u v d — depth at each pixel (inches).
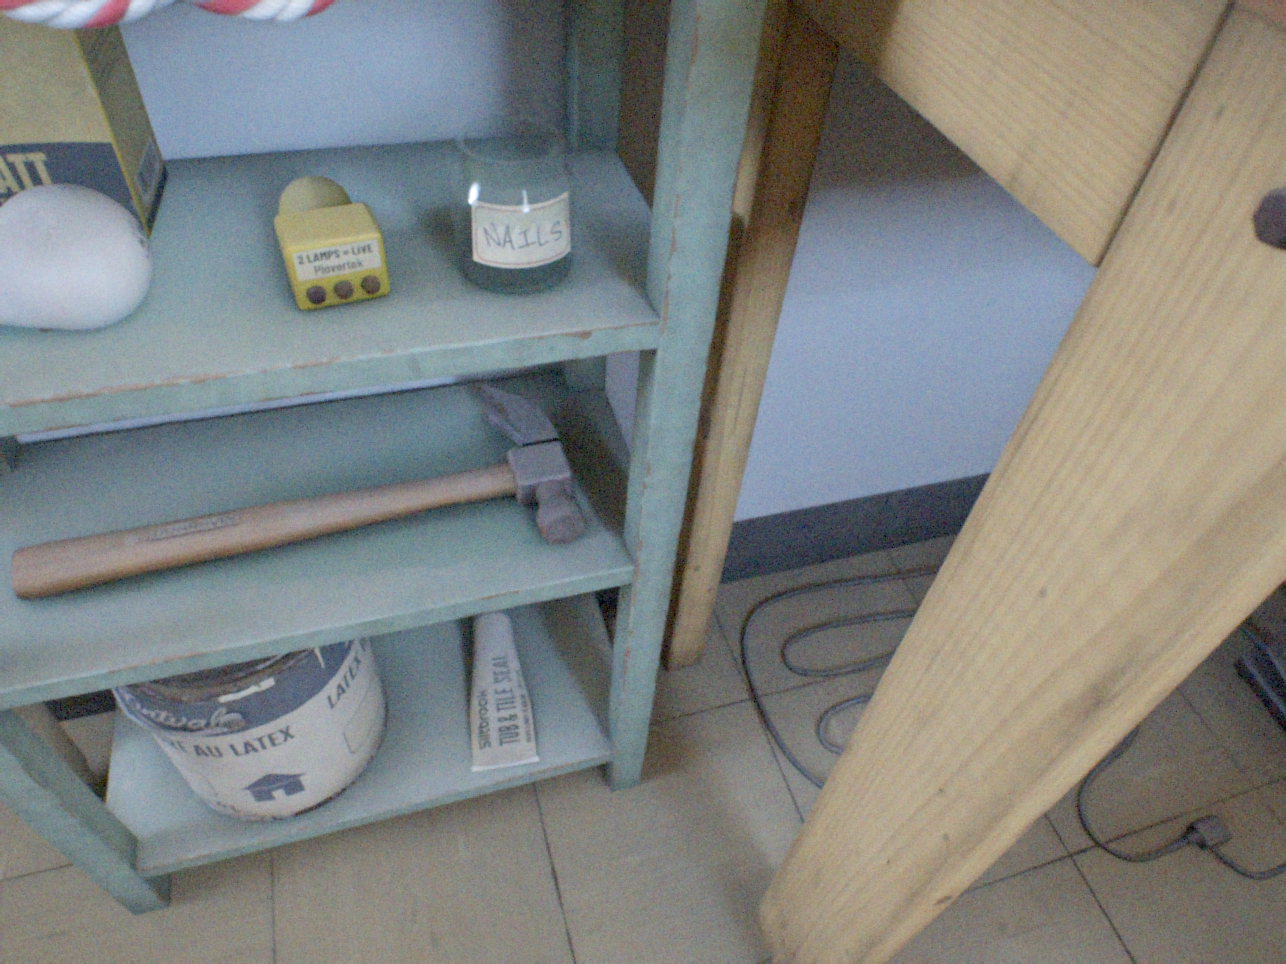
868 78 22.46
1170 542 9.92
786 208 19.92
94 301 13.37
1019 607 12.75
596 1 17.82
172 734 21.61
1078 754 12.91
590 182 19.14
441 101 19.61
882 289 28.19
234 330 14.65
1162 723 34.78
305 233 14.47
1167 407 9.65
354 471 22.68
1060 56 10.24
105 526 20.77
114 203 13.68
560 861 29.20
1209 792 32.83
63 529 20.60
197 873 27.90
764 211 19.80
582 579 21.00
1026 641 12.72
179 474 22.10
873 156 24.29
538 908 28.10
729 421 24.69
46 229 12.73
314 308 15.18
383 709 28.24
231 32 17.31
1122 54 9.40
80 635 18.70
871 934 19.71
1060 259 29.72
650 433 17.91
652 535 20.46
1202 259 8.91
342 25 17.85
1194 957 28.60
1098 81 9.78
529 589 20.65
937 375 32.29
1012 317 31.18
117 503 21.28
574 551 21.46
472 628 31.58
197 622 19.18
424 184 18.50
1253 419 8.66
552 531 21.11
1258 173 8.16
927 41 12.57
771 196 19.55
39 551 18.96
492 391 23.57
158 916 26.91
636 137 21.72
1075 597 11.58
